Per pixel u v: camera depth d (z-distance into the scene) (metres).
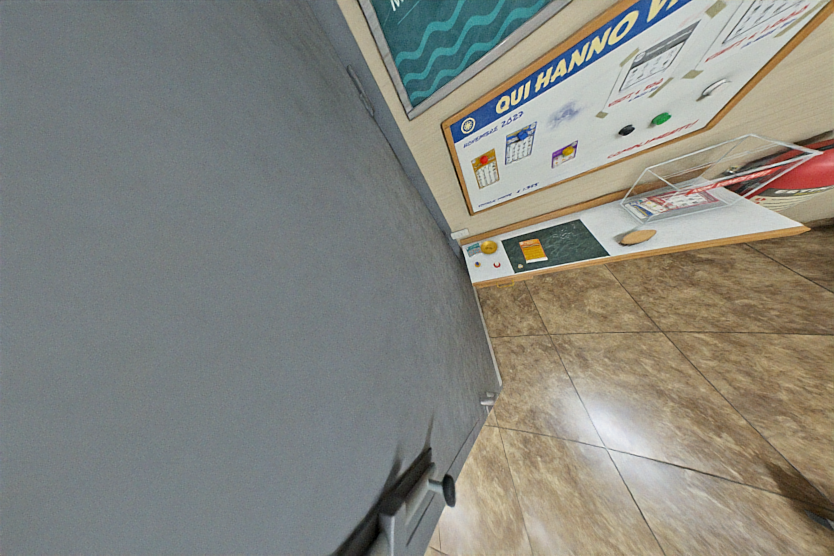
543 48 0.521
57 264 0.101
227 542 0.122
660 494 1.110
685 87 0.617
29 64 0.116
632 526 1.110
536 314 1.670
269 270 0.177
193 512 0.114
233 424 0.132
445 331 0.607
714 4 0.495
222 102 0.189
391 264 0.403
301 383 0.174
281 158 0.228
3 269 0.093
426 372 0.402
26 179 0.103
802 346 1.138
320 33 0.432
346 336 0.235
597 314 1.489
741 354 1.183
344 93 0.450
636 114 0.663
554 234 1.069
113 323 0.107
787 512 1.004
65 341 0.097
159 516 0.107
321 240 0.244
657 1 0.477
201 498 0.117
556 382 1.428
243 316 0.150
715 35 0.536
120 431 0.102
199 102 0.172
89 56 0.133
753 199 0.880
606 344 1.399
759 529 1.009
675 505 1.086
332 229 0.269
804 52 0.603
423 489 0.259
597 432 1.261
